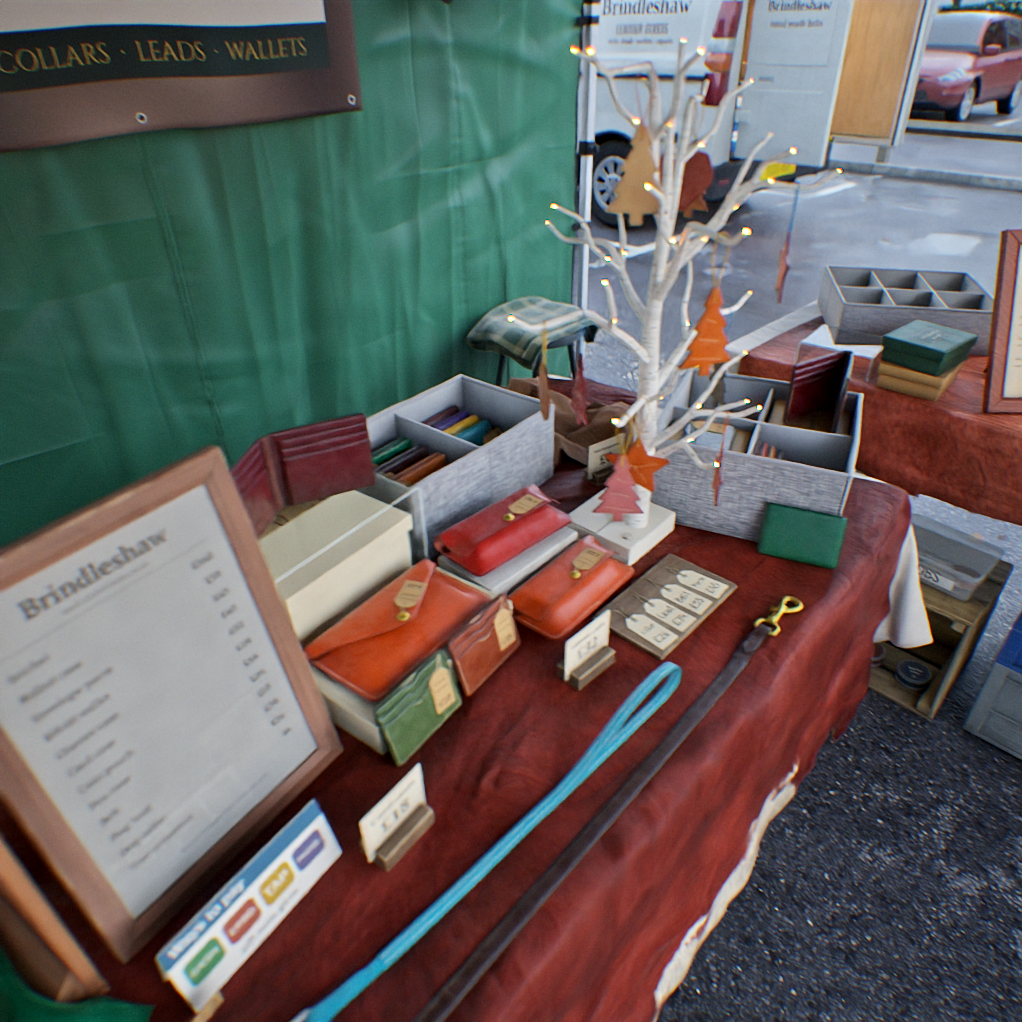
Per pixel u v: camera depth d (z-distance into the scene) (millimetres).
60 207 1548
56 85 1416
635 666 807
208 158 1715
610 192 5529
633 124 671
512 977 540
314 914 586
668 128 717
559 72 2359
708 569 948
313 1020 514
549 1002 564
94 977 521
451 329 2474
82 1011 496
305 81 1761
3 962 511
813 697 938
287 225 1917
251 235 1858
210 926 533
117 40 1461
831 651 974
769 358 1531
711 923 1015
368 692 708
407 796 630
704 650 824
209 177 1733
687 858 752
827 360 1043
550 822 649
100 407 1760
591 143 2536
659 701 760
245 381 2008
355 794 678
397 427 1098
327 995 535
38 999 494
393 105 2007
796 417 1065
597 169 5535
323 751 697
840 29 4231
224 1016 525
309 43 1732
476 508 1013
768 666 800
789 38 4443
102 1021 499
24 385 1628
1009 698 1520
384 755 714
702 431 850
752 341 1626
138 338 1769
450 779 690
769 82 4636
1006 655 1482
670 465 988
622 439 1132
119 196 1618
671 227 787
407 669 733
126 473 1865
